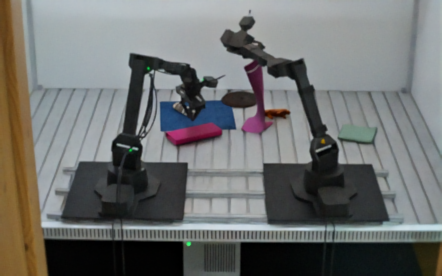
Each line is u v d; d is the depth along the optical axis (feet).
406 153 10.249
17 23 5.295
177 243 11.579
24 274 5.435
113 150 9.095
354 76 11.917
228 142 10.595
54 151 10.261
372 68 11.861
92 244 11.534
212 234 8.747
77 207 8.897
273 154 10.217
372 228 8.724
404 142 10.568
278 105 11.531
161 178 9.483
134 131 9.040
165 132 10.847
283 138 10.613
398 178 9.677
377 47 11.728
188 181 9.606
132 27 11.652
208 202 9.185
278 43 11.726
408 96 11.847
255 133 10.739
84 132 10.746
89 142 10.488
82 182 9.387
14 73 5.273
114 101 11.634
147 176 9.263
